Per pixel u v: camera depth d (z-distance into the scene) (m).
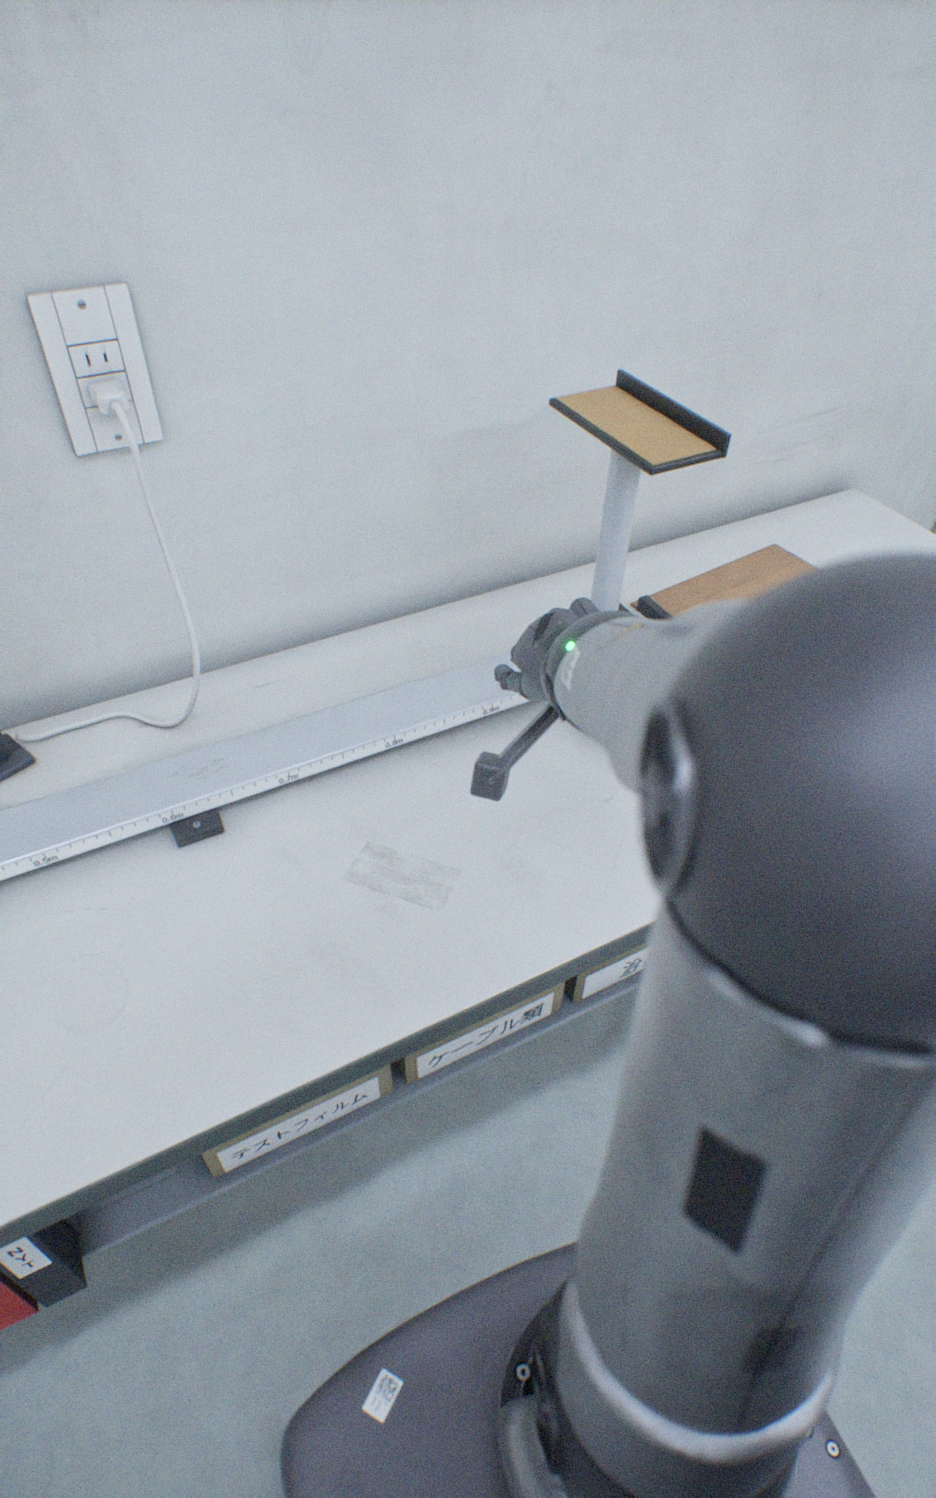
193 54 0.587
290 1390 1.102
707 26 0.733
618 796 0.778
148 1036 0.606
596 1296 0.303
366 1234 1.232
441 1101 1.371
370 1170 1.294
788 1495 0.404
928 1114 0.177
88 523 0.754
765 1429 0.298
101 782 0.738
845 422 1.129
